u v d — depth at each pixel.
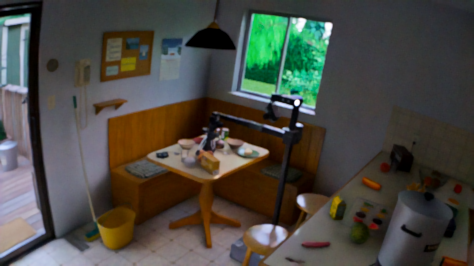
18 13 1.496
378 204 2.119
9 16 1.443
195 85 3.582
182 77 3.343
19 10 1.489
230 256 2.887
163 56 2.959
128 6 2.305
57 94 2.130
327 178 3.592
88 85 2.366
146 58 2.781
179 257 2.810
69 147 2.456
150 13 2.553
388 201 2.223
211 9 3.199
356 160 3.367
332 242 1.687
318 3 2.837
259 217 3.578
